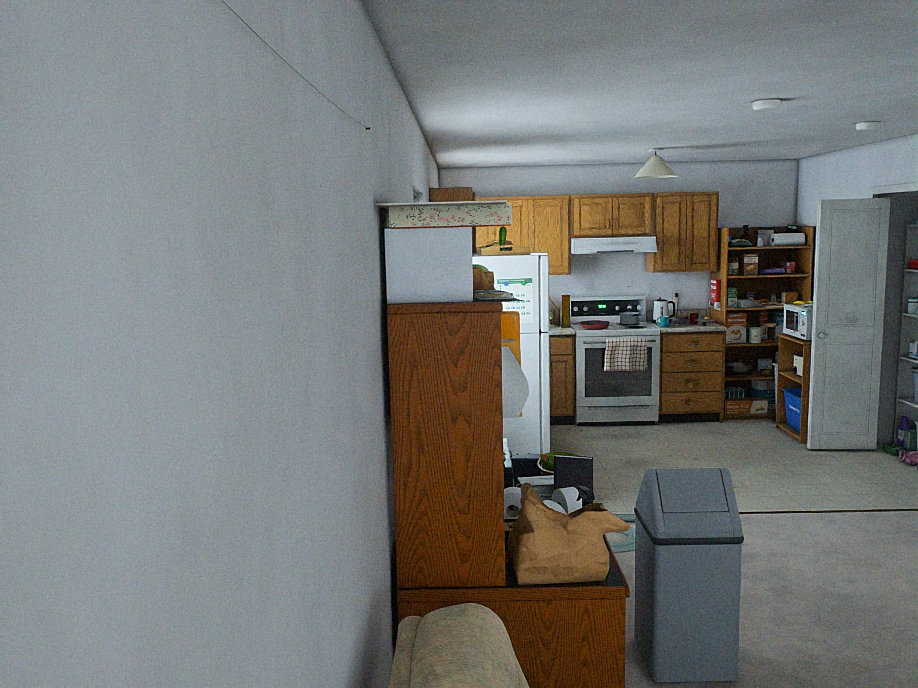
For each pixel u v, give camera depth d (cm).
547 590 239.4
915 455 600.6
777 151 667.5
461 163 709.2
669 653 314.2
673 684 317.0
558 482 302.0
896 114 450.4
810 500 522.0
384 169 251.3
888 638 347.7
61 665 49.1
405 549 240.1
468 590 239.9
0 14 44.1
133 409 60.4
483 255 485.5
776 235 722.9
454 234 230.5
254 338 94.8
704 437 682.4
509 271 480.3
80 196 52.8
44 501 47.5
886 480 558.2
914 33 254.5
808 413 652.8
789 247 717.9
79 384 52.1
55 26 50.1
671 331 713.4
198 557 73.9
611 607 240.1
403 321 229.6
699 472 319.7
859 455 619.1
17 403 44.9
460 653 162.6
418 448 235.3
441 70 294.7
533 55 273.0
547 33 242.6
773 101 381.0
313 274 131.9
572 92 349.9
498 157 658.8
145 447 62.4
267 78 103.9
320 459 134.4
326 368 141.9
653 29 240.9
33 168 47.1
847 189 655.7
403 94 337.4
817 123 482.9
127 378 59.4
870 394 623.0
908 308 621.1
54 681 48.2
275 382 104.5
